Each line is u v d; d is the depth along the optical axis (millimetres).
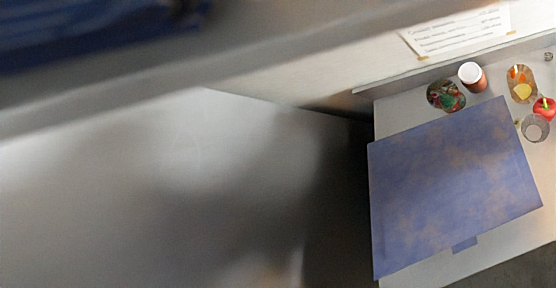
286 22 129
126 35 121
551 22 642
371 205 454
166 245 287
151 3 114
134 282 258
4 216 206
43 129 127
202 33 128
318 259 463
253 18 132
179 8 128
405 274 489
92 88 115
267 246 388
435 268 492
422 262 498
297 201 459
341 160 601
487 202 447
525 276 1157
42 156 230
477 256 499
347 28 134
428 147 500
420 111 659
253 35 126
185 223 308
